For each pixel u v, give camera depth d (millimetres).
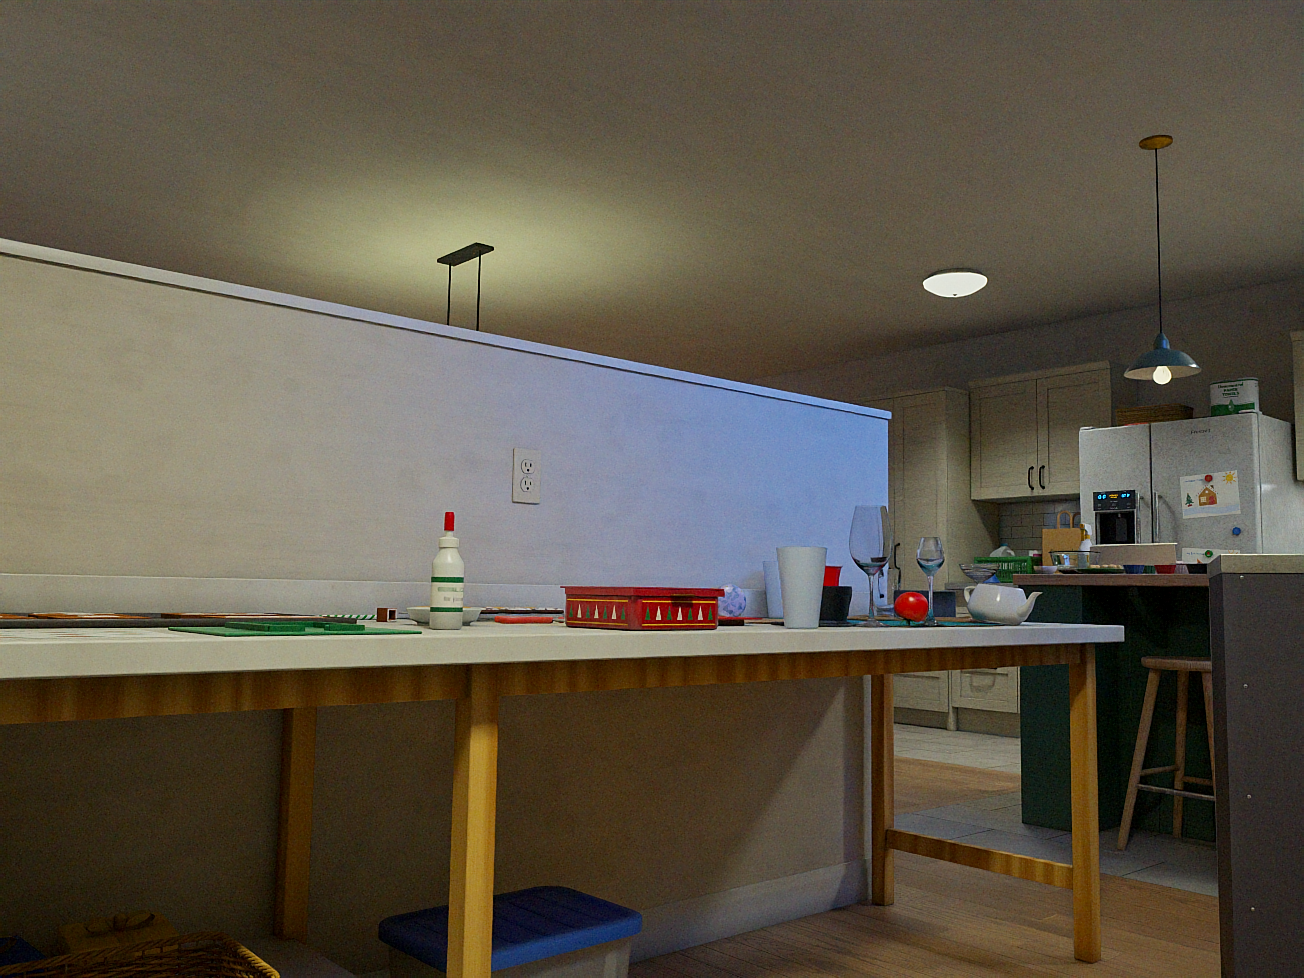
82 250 5929
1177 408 5941
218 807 1884
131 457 1826
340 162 4640
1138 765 3641
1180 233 5355
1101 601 4017
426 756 2149
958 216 5170
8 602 1672
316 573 2024
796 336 7621
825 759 2916
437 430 2207
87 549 1774
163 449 1860
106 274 1817
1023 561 6789
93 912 1748
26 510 1720
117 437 1813
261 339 1982
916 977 2380
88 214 5348
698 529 2662
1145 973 2430
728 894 2650
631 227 5404
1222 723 2048
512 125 4242
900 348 7935
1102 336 6865
